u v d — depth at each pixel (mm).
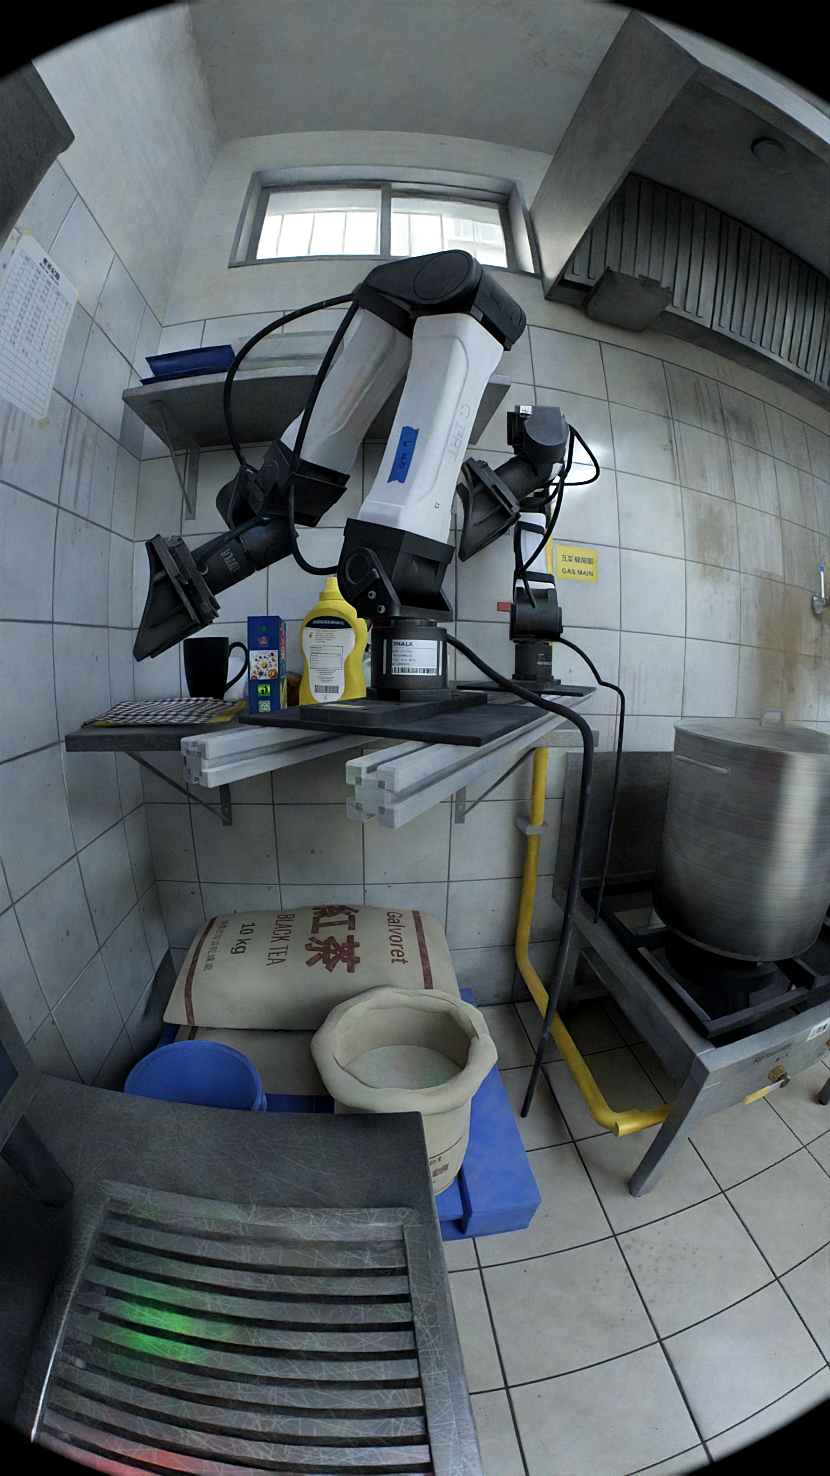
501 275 844
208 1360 83
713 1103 517
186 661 774
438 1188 528
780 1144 571
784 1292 237
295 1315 121
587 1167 671
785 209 392
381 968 789
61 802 701
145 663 992
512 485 581
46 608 637
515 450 638
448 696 385
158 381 651
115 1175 203
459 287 250
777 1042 502
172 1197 180
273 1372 83
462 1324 371
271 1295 140
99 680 838
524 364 909
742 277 670
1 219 73
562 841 1121
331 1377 85
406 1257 161
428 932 918
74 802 744
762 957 637
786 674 1113
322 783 1075
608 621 1049
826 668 1123
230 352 656
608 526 1005
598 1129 764
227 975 770
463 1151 556
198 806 1064
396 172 740
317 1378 83
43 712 650
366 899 1138
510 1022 1152
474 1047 536
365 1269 164
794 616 1081
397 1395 75
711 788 700
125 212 453
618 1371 221
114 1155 219
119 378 707
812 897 599
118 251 508
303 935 861
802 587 1067
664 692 1094
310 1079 743
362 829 1105
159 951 1063
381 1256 162
